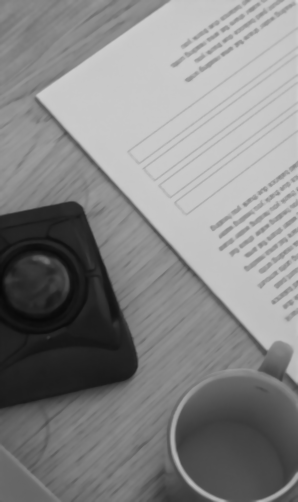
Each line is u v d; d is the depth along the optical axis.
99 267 0.913
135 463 0.896
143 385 0.915
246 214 0.960
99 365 0.908
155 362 0.921
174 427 0.806
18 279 0.885
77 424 0.904
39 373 0.902
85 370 0.906
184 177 0.968
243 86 0.996
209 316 0.934
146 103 0.989
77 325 0.905
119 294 0.938
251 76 0.999
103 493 0.888
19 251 0.903
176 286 0.941
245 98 0.993
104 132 0.979
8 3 1.886
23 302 0.886
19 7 1.884
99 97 0.989
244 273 0.944
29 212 0.907
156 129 0.981
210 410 0.872
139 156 0.973
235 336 0.929
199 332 0.929
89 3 1.890
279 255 0.949
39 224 0.907
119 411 0.908
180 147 0.977
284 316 0.933
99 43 1.008
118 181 0.966
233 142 0.979
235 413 0.884
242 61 1.003
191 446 0.894
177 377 0.918
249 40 1.010
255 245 0.951
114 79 0.995
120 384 0.915
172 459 0.799
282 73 1.001
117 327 0.912
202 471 0.888
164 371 0.919
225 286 0.940
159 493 0.889
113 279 0.941
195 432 0.897
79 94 0.990
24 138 0.978
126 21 1.015
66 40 1.008
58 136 0.979
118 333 0.912
